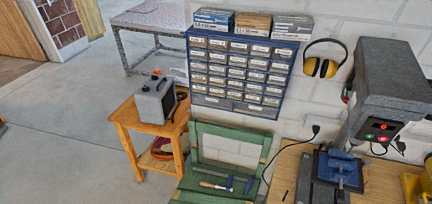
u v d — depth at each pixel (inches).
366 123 26.64
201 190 56.46
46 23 117.42
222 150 63.98
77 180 77.31
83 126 95.41
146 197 73.36
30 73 122.90
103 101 107.23
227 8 37.74
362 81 27.41
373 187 44.48
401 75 26.75
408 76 26.63
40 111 101.54
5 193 73.52
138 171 72.44
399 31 33.41
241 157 63.73
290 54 33.72
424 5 30.63
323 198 41.35
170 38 156.45
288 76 36.24
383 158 50.40
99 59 134.68
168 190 75.24
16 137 90.48
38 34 120.53
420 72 27.31
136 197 73.30
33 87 114.05
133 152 66.72
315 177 36.95
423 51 34.31
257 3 36.00
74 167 80.98
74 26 132.29
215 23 35.31
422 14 31.34
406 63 28.79
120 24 101.45
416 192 42.62
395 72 27.20
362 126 27.41
